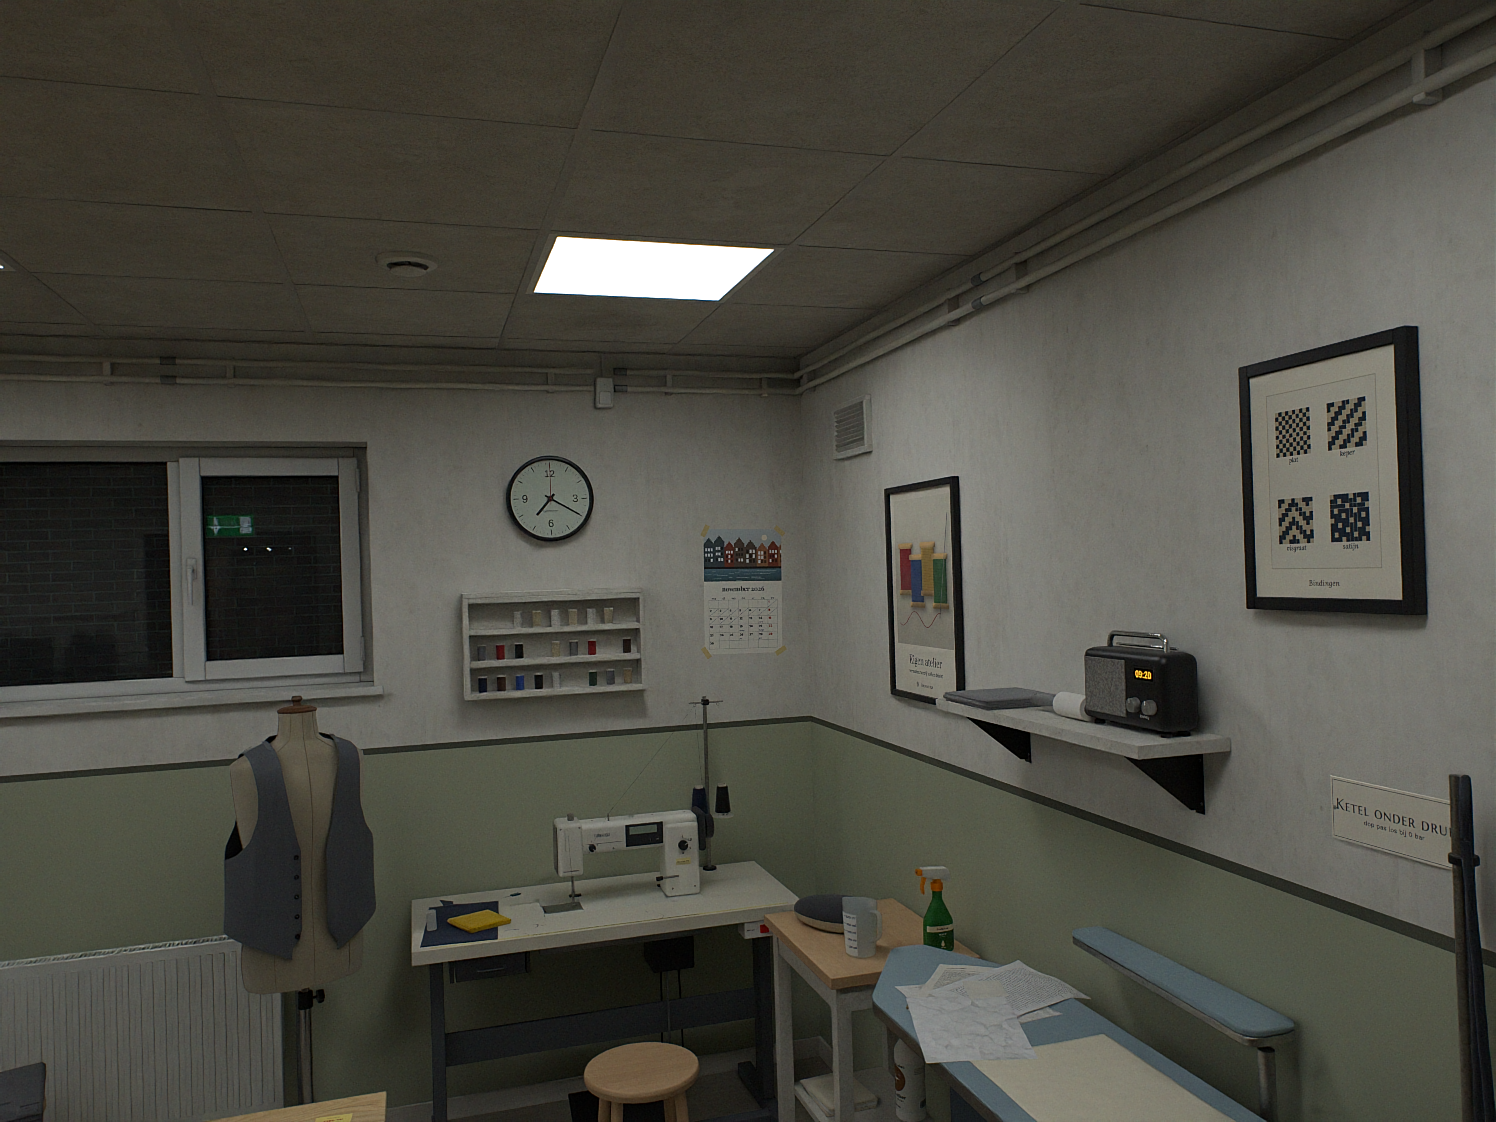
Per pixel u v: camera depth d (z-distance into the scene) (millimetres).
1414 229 1645
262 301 3122
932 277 3082
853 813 3820
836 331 3752
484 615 3843
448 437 3828
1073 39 1693
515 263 2814
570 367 3924
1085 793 2491
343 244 2615
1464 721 1590
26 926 3435
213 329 3439
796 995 4173
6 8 1514
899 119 1976
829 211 2471
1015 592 2754
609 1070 3068
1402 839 1691
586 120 1934
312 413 3699
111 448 3669
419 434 3800
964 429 2983
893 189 2345
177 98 1802
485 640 3843
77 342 3499
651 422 4040
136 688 3680
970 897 3025
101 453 3660
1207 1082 2132
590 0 1534
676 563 4060
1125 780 2349
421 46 1652
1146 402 2247
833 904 3158
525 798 3887
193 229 2471
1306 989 1887
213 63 1688
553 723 3920
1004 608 2808
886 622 3509
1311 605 1818
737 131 2007
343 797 3236
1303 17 1650
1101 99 1919
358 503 3879
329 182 2204
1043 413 2611
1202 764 2115
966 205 2467
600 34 1631
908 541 3317
